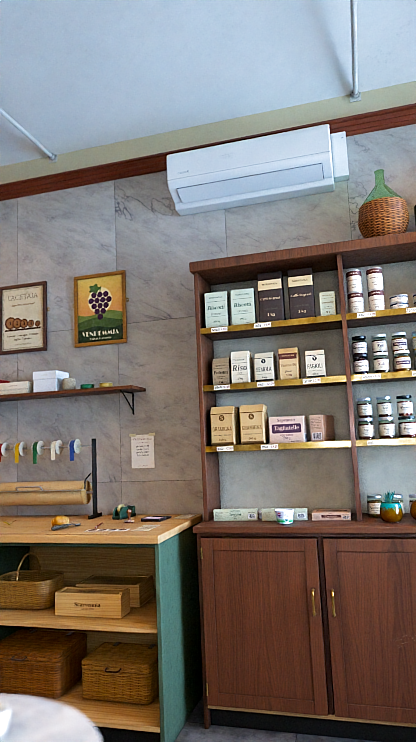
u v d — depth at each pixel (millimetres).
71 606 2580
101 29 2623
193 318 3123
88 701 2538
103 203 3372
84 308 3313
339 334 2873
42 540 2486
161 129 3287
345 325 2620
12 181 3578
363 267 2878
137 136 3344
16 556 3105
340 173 2918
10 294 3471
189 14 2554
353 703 2288
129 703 2501
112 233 3330
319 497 2808
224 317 2815
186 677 2572
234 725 2462
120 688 2514
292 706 2348
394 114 2904
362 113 2940
